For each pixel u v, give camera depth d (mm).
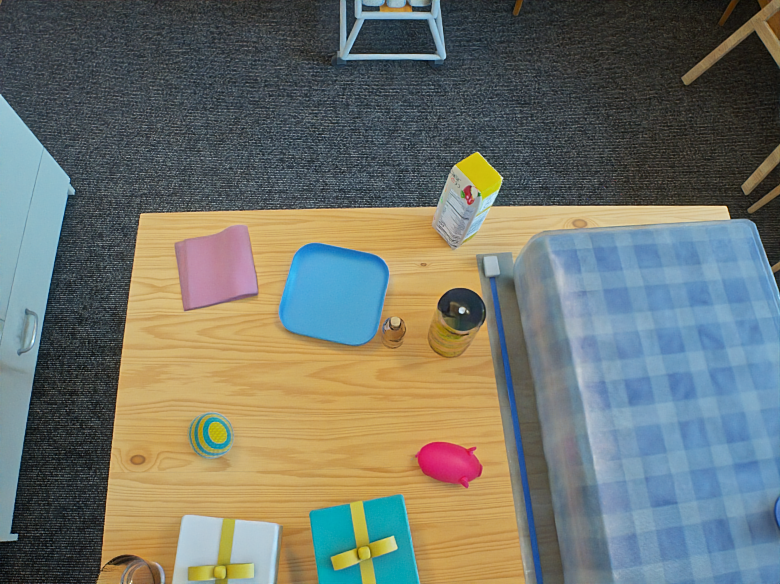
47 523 1626
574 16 2517
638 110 2328
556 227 1115
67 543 1609
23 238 1680
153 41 2346
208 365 979
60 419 1746
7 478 1547
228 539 784
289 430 945
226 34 2375
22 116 2175
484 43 2421
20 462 1688
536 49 2425
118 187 2071
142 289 1025
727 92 2400
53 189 1864
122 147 2138
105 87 2244
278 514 893
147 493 894
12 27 2353
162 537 870
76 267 1944
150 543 865
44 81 2246
